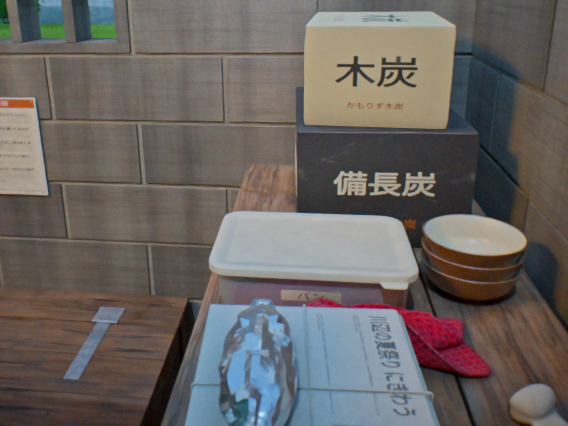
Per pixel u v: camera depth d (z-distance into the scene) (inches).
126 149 54.87
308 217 33.56
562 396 23.75
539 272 32.92
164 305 57.07
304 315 24.83
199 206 55.73
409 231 36.13
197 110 52.72
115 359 49.26
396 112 34.95
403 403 19.77
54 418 42.86
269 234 31.62
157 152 54.54
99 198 56.91
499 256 28.15
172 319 54.75
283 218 33.61
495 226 31.92
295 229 32.17
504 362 25.85
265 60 50.46
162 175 55.22
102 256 58.96
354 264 28.25
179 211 56.19
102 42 52.05
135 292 59.80
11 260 60.60
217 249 29.84
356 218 33.23
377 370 21.41
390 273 27.16
